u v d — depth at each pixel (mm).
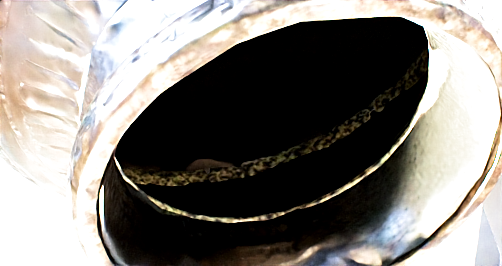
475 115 120
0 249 1192
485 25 100
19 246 564
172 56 89
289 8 88
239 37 89
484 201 134
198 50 89
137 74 91
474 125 121
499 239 125
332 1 89
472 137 123
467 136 124
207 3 92
